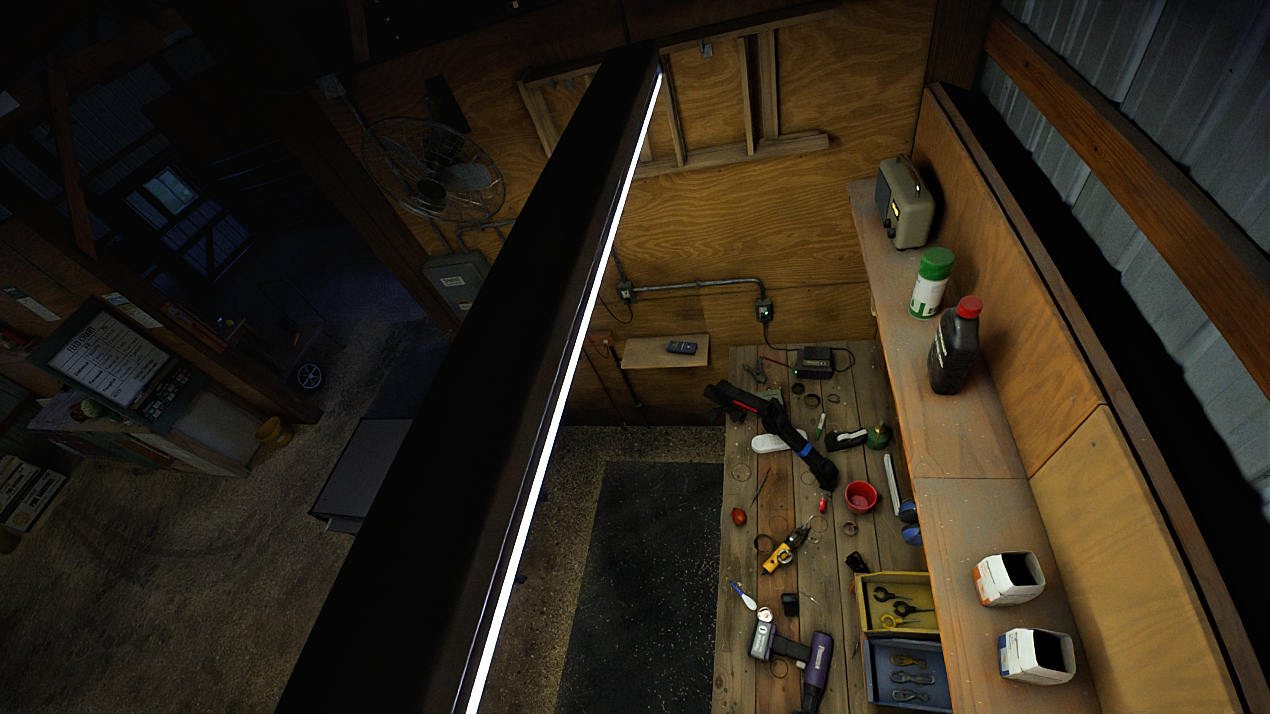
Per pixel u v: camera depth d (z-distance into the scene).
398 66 1.484
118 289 2.872
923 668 1.171
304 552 3.322
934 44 1.211
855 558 1.562
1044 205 1.043
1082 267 0.917
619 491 2.963
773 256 1.887
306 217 7.843
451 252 2.124
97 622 3.422
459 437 0.327
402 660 0.238
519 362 0.359
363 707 0.227
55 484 4.737
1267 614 0.524
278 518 3.604
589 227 0.473
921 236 1.183
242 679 2.807
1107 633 0.593
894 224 1.210
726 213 1.759
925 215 1.134
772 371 2.145
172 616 3.266
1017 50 1.023
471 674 0.276
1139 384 0.766
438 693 0.239
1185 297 0.665
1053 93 0.903
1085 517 0.649
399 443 2.290
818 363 1.994
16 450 5.007
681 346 2.288
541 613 2.609
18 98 2.304
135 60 4.545
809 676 1.350
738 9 1.227
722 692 1.429
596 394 2.978
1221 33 0.553
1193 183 0.623
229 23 1.425
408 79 1.516
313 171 1.881
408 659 0.238
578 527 2.886
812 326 2.178
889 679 1.181
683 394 2.821
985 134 1.309
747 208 1.727
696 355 2.263
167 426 3.419
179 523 3.887
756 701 1.391
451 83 1.509
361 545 0.291
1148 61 0.690
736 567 1.655
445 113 1.591
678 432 3.122
